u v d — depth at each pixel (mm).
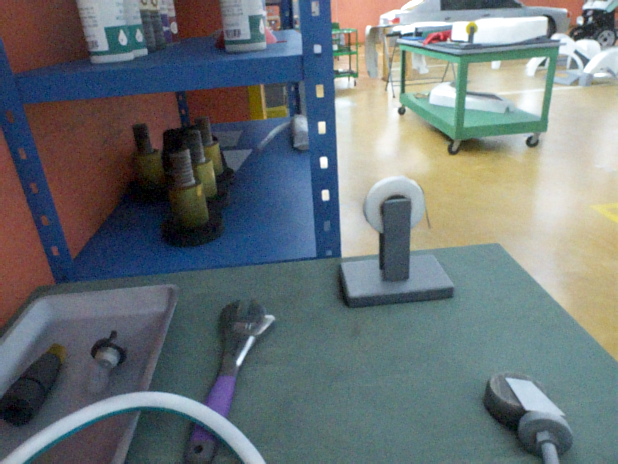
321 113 626
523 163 3406
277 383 450
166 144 1226
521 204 2738
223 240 796
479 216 2629
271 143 1378
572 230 2393
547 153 3579
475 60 3371
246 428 403
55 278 704
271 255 734
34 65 705
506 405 374
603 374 430
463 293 566
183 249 776
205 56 684
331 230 700
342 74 7492
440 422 394
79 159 830
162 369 480
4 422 427
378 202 537
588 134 3971
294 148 1308
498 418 383
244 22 681
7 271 592
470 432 383
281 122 1638
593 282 1953
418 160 3653
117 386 459
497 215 2623
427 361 463
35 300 566
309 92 613
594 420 385
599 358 449
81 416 366
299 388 442
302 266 655
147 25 851
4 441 407
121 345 473
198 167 889
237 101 1842
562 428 344
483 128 3587
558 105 5081
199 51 810
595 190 2849
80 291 636
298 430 397
